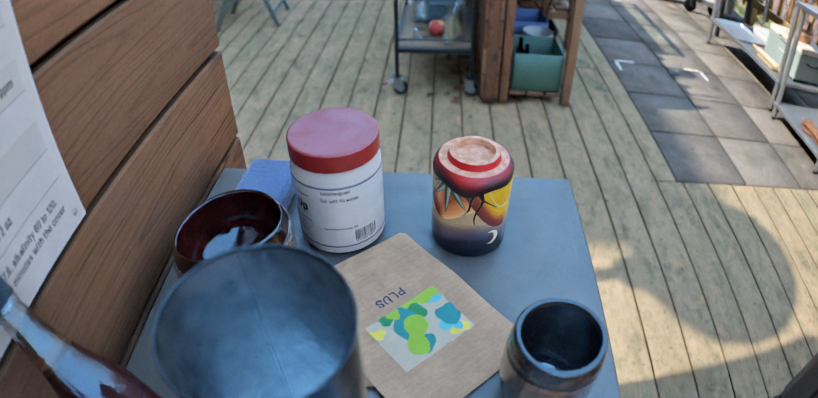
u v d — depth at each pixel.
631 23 3.676
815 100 2.847
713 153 2.243
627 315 1.521
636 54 3.168
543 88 2.538
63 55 0.329
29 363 0.287
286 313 0.298
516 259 0.524
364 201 0.499
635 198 1.982
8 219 0.275
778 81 2.478
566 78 2.461
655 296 1.573
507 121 2.446
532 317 0.379
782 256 1.664
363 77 2.835
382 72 2.881
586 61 3.028
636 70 2.960
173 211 0.546
